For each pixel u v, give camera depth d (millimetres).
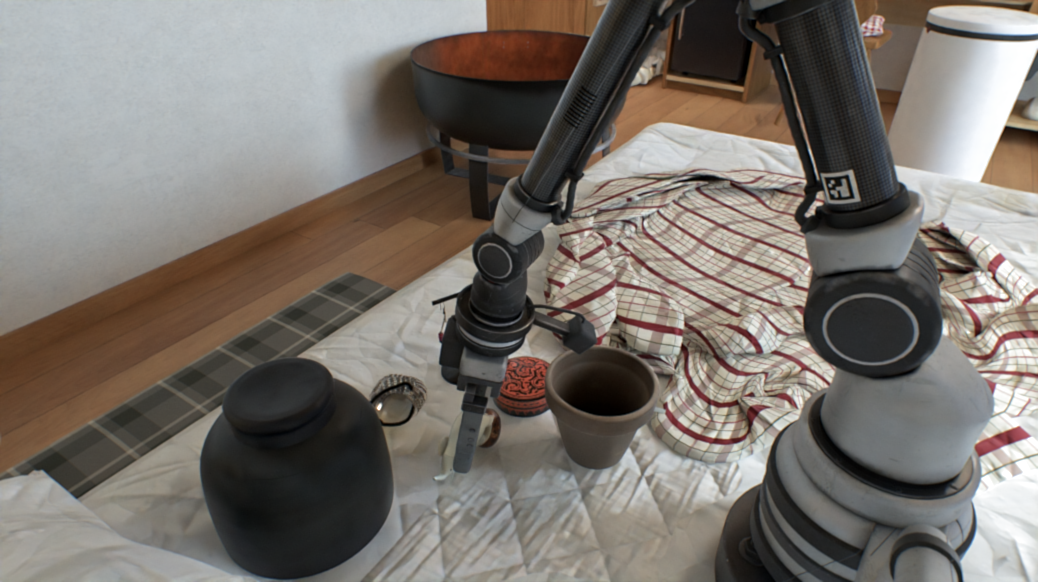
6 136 1456
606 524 599
